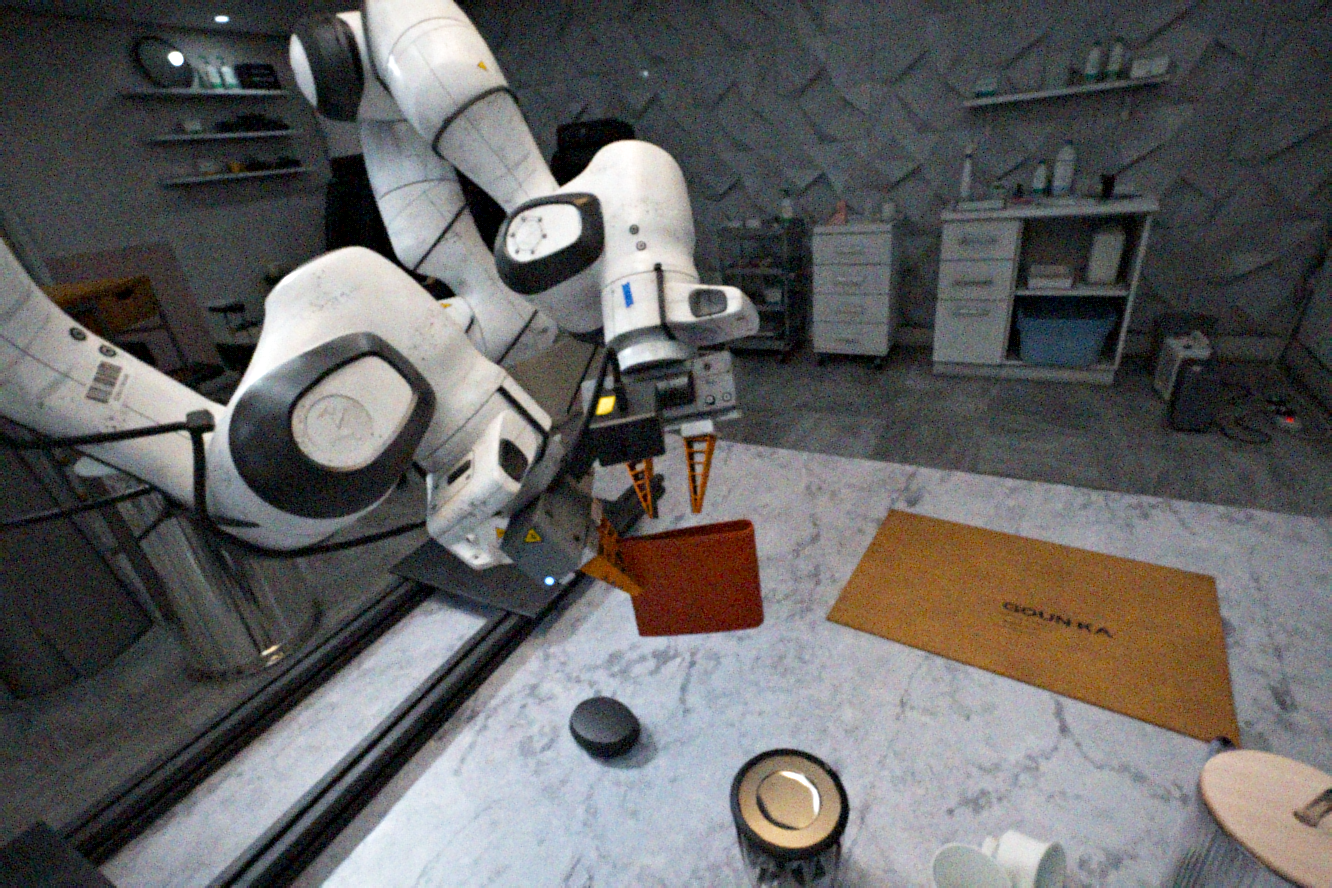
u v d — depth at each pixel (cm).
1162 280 320.4
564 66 419.6
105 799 66.7
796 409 325.6
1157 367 298.4
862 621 83.0
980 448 268.8
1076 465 248.4
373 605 91.9
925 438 282.3
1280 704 66.5
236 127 445.4
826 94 354.5
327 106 70.5
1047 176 314.4
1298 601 78.7
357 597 221.8
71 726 181.9
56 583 170.5
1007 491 107.2
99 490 162.8
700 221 422.0
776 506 110.9
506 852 60.8
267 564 189.8
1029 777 62.0
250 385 33.0
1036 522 98.6
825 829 48.0
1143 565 86.6
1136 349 337.5
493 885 58.2
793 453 127.8
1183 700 67.4
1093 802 59.2
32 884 58.9
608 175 53.7
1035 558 90.4
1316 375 278.6
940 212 354.8
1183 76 285.7
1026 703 69.5
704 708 73.7
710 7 364.0
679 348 51.8
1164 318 316.0
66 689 195.9
